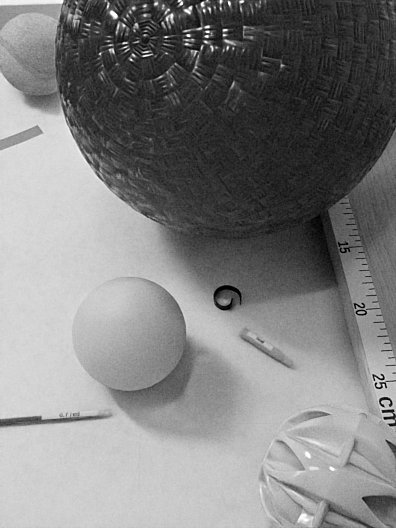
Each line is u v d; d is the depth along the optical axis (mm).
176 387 405
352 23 332
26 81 551
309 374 409
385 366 388
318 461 299
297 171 355
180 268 462
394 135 515
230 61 322
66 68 374
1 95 587
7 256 472
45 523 355
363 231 454
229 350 420
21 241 480
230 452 378
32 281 457
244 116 331
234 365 414
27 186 515
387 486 295
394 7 356
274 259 466
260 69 323
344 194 404
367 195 475
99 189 512
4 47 543
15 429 389
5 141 548
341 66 333
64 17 375
